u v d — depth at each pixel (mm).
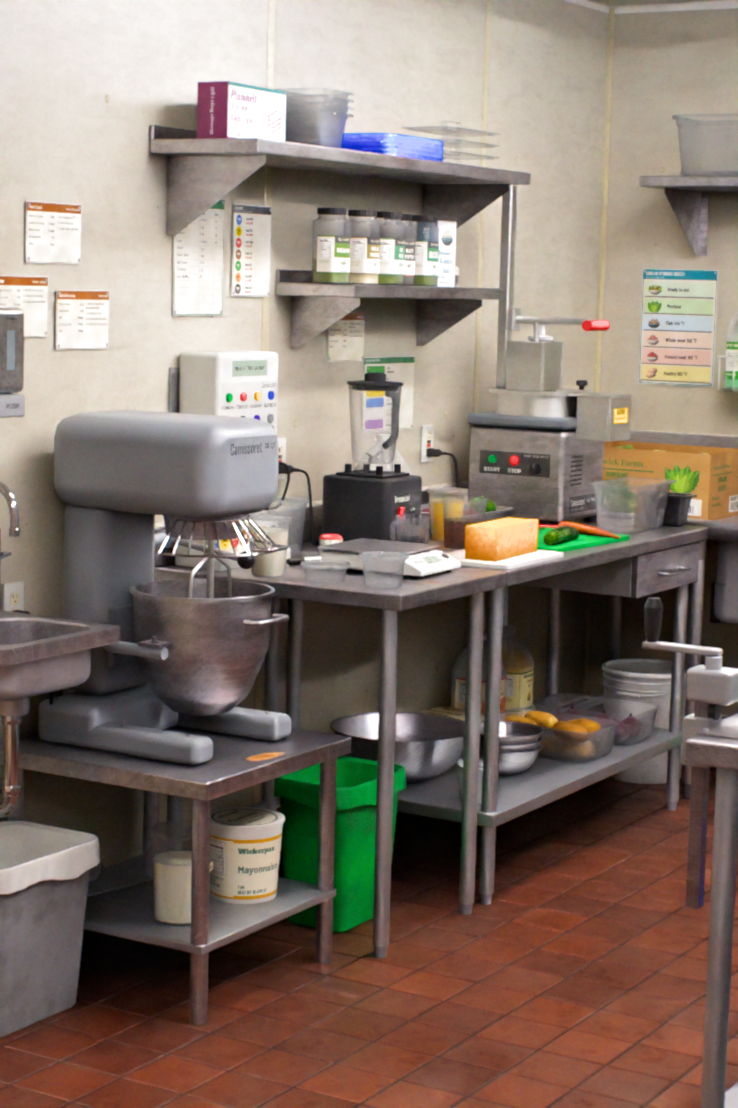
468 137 6619
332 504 5813
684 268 7370
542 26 6985
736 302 7285
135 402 5272
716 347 7337
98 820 5290
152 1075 4369
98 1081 4329
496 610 5531
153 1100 4236
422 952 5220
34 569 4993
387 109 6186
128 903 4947
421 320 6425
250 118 5259
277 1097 4269
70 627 4718
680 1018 4795
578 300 7400
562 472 6418
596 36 7340
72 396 5058
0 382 4684
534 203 7046
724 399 7340
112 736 4815
